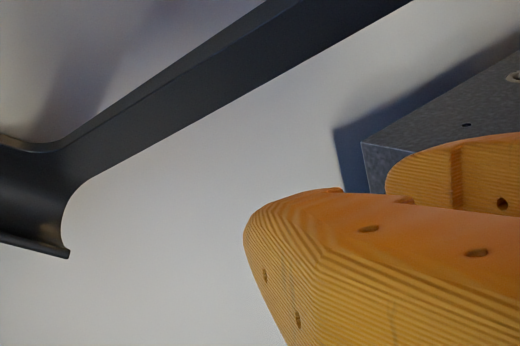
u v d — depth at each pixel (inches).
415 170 3.47
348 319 2.07
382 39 8.42
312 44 4.52
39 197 6.05
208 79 4.81
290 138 7.77
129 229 6.75
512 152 3.15
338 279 2.09
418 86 8.89
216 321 7.49
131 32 6.50
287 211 2.66
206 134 7.13
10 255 6.09
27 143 5.62
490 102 7.79
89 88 6.33
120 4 6.40
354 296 2.04
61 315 6.44
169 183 6.95
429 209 2.34
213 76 4.78
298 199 2.81
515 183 3.17
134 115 5.17
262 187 7.63
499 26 9.76
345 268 2.08
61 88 6.18
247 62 4.66
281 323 2.64
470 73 9.49
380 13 4.28
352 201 2.59
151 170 6.81
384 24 8.41
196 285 7.28
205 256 7.31
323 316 2.16
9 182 5.86
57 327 6.43
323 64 7.92
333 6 4.21
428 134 7.42
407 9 8.61
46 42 6.04
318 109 7.96
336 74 8.05
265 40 4.46
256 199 7.60
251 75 4.79
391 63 8.56
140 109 5.10
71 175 5.98
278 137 7.67
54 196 6.12
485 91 8.09
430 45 8.94
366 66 8.31
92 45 6.29
